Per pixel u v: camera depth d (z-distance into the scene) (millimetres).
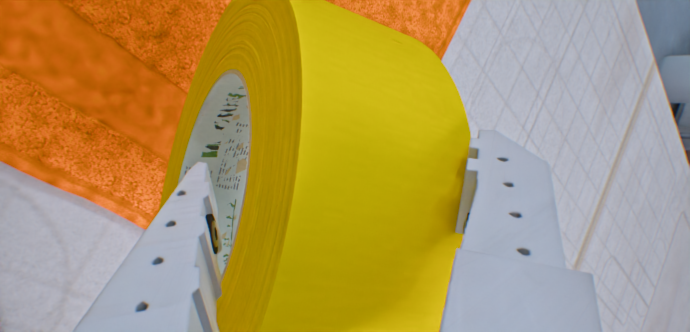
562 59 596
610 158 741
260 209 103
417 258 105
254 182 109
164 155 290
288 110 99
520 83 542
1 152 238
